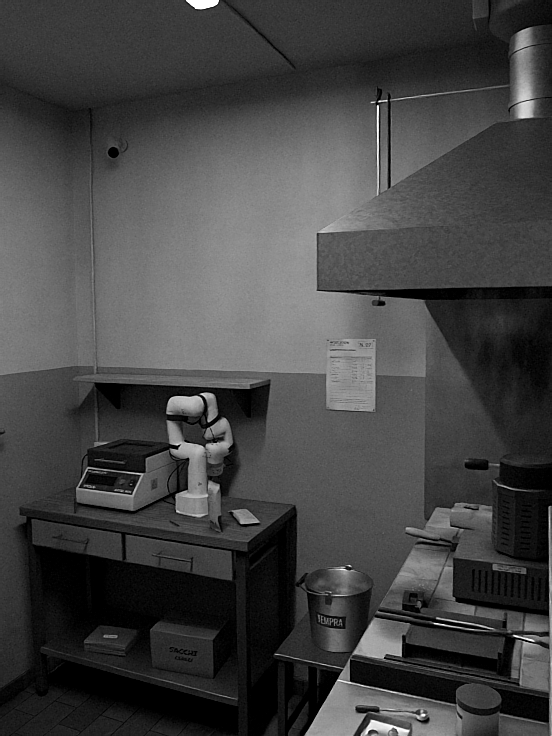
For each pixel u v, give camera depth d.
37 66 2.497
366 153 2.526
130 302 3.023
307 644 2.373
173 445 2.657
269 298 2.737
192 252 2.871
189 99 2.822
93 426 3.165
